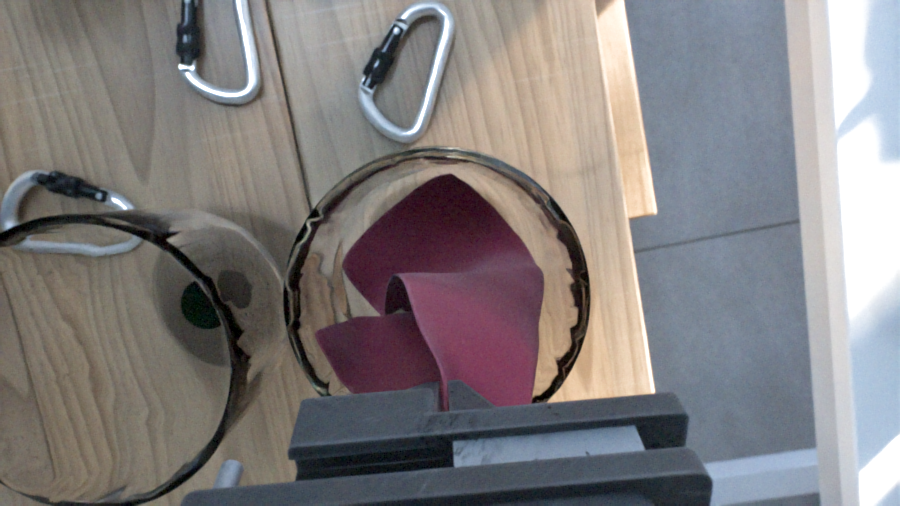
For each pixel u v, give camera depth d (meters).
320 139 0.358
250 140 0.357
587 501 0.123
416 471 0.128
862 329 0.425
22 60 0.349
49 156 0.355
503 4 0.351
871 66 0.405
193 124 0.355
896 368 0.429
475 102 0.357
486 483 0.124
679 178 1.116
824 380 0.480
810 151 0.457
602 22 0.645
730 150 1.112
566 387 0.378
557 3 0.352
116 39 0.349
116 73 0.351
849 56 0.404
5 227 0.351
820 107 0.421
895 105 0.408
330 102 0.355
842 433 0.448
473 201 0.298
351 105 0.356
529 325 0.229
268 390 0.374
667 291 1.139
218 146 0.357
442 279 0.226
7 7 0.346
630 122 0.657
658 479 0.123
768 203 1.124
